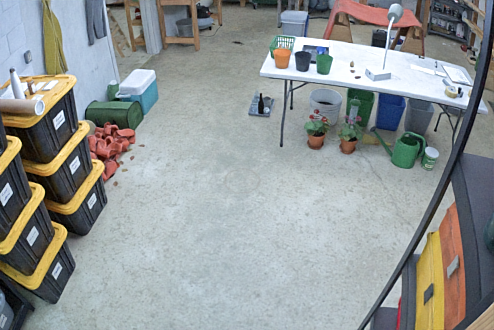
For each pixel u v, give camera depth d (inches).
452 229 29.01
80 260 86.89
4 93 75.20
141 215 99.12
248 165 113.79
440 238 31.90
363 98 126.72
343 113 134.47
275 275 84.19
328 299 78.46
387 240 90.11
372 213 97.44
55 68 102.29
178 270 85.64
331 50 110.97
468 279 21.15
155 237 93.33
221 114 135.38
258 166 113.33
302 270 84.93
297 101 141.08
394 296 77.26
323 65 95.56
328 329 72.57
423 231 35.82
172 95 147.24
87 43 121.18
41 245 70.22
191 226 96.10
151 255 88.95
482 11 153.11
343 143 114.48
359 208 99.07
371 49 112.64
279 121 131.10
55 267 74.68
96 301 77.85
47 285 71.53
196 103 141.78
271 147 120.12
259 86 150.44
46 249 72.58
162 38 178.87
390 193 102.83
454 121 130.96
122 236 93.45
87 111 127.03
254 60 169.56
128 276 83.95
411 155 106.64
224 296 80.17
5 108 64.67
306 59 96.09
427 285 32.59
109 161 112.45
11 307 71.80
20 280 64.93
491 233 20.38
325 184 106.65
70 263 82.13
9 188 57.72
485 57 21.49
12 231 58.61
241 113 135.51
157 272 85.10
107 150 113.13
